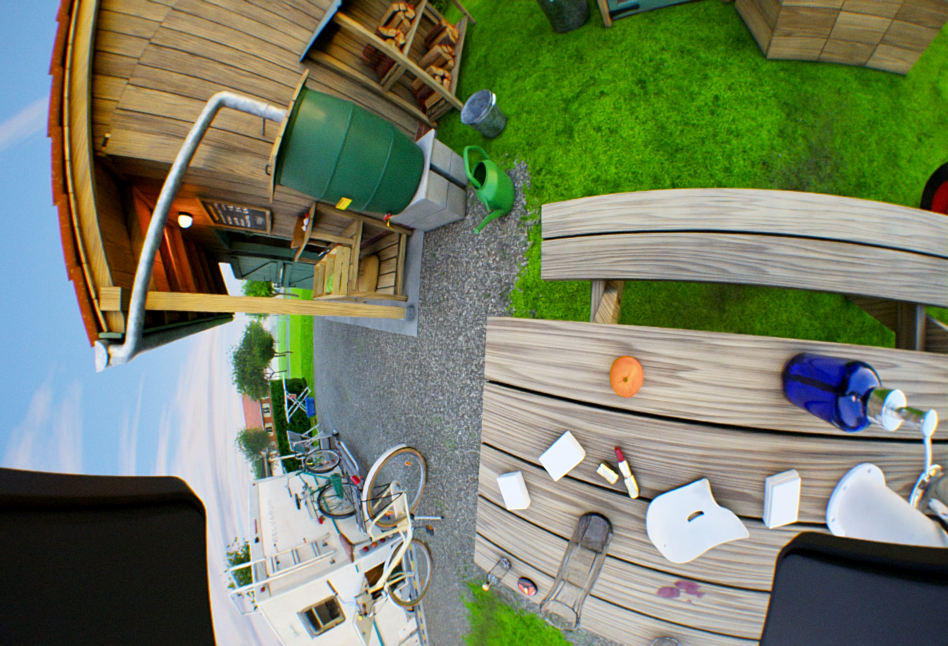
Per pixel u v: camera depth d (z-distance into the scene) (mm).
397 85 1511
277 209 1291
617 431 347
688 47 535
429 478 1891
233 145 679
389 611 2071
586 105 1002
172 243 938
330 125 764
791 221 242
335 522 2274
